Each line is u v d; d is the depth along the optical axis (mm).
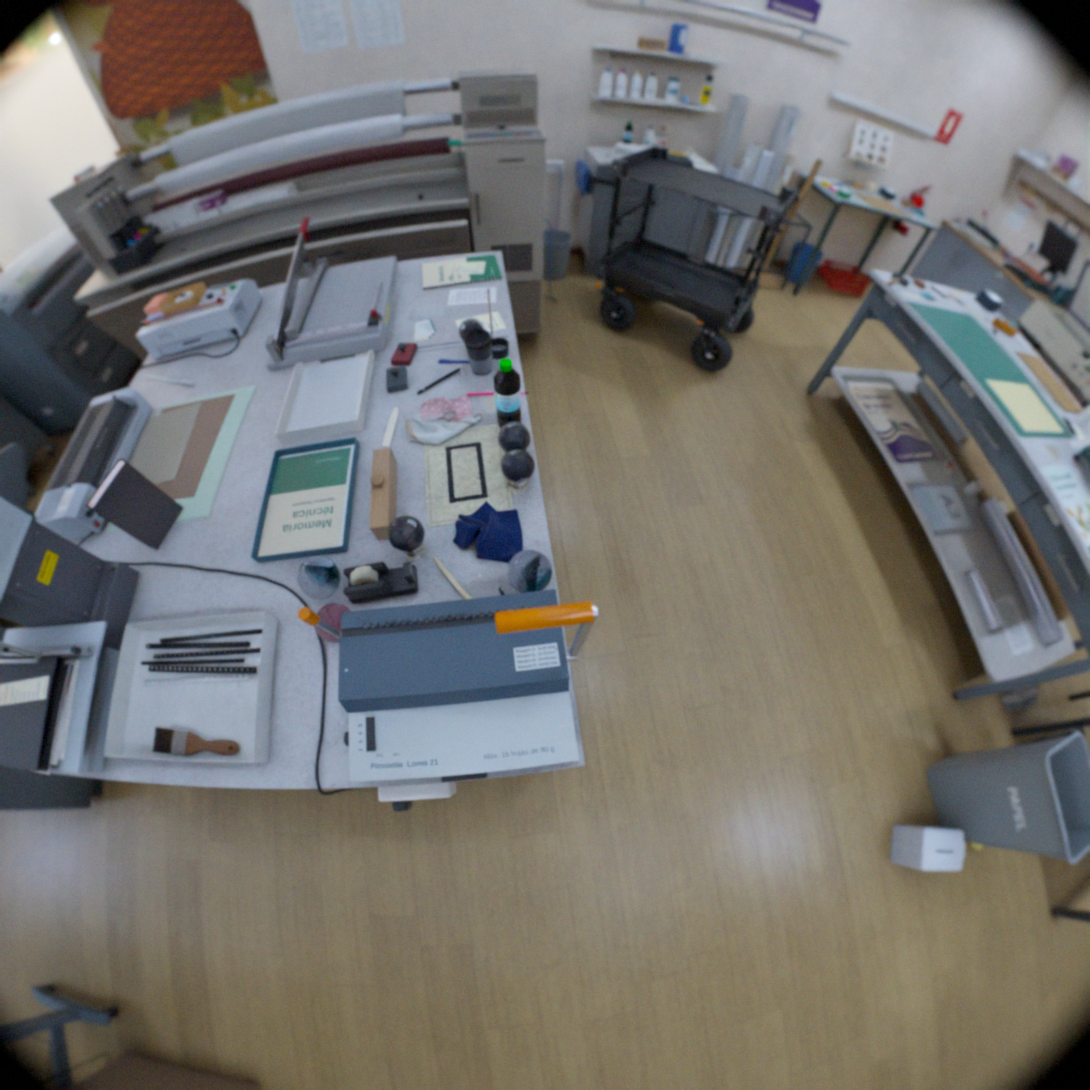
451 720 676
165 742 653
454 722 675
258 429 1040
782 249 3144
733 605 1774
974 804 1132
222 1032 918
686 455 2151
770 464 2145
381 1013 1036
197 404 1088
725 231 2842
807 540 1931
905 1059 838
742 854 1315
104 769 627
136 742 659
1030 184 1984
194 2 1063
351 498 920
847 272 3247
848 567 1866
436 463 979
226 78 1510
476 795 1424
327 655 770
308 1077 882
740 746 1503
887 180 2433
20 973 817
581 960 1155
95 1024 808
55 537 621
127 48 1116
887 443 1963
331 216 1542
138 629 759
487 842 1347
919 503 1780
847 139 2184
